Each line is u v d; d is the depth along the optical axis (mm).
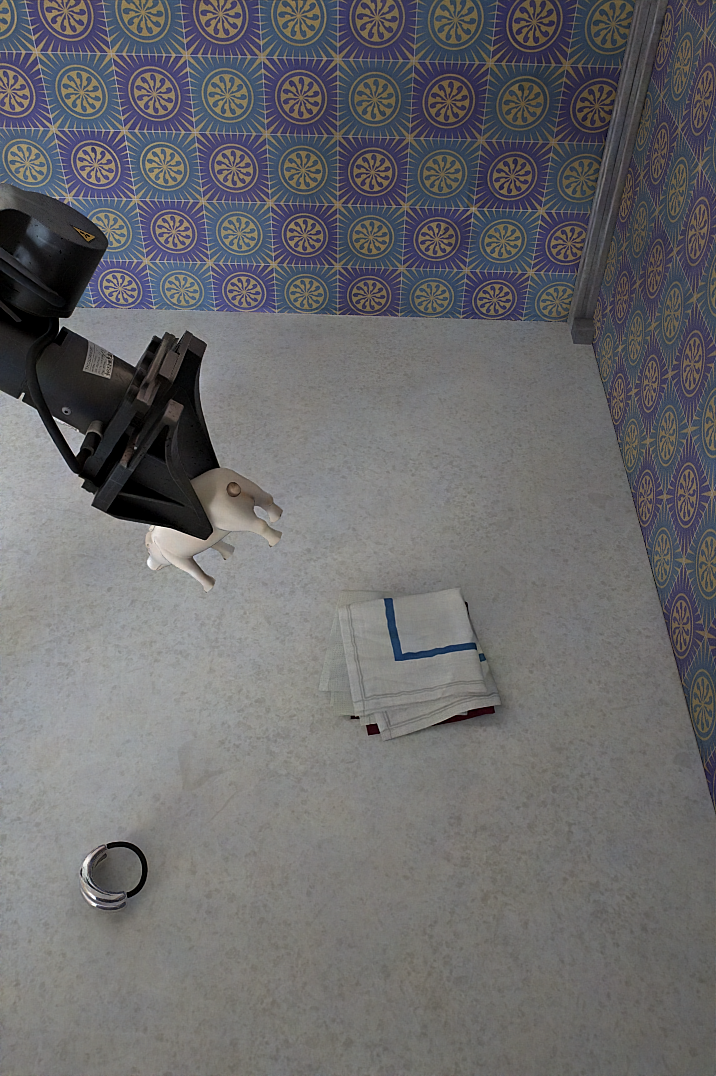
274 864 743
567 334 1298
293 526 1018
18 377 555
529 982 681
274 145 1147
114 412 573
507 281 1276
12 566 970
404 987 677
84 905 717
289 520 1025
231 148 1152
